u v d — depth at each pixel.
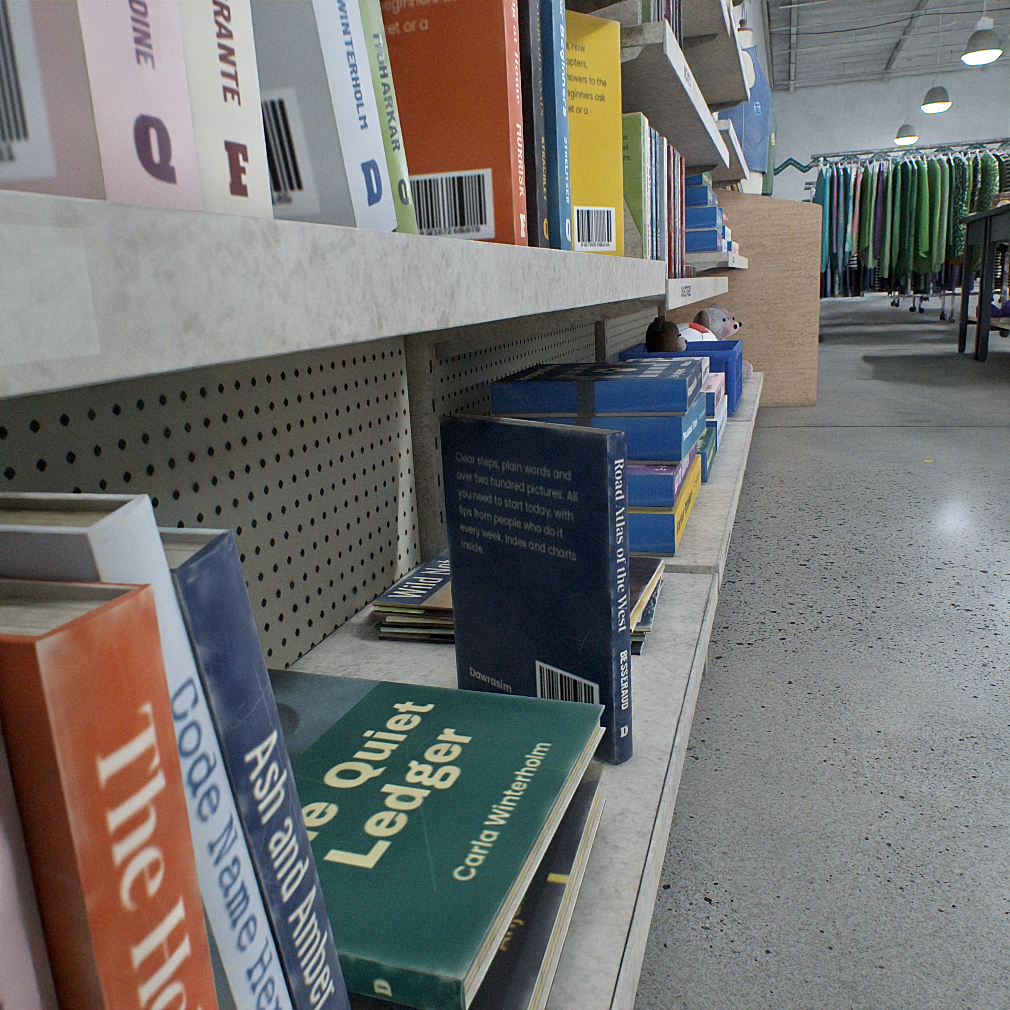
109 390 0.634
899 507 1.910
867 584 1.452
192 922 0.178
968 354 5.094
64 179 0.228
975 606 1.335
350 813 0.456
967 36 20.647
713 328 2.900
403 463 1.129
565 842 0.499
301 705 0.580
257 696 0.216
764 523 1.840
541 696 0.712
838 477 2.217
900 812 0.839
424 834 0.436
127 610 0.158
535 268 0.486
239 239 0.222
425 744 0.522
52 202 0.166
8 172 0.232
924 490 2.044
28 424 0.566
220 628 0.201
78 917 0.153
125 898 0.159
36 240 0.161
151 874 0.165
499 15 0.562
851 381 4.126
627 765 0.662
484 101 0.577
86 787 0.150
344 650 0.904
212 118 0.266
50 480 0.584
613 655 0.642
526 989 0.396
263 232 0.233
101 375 0.178
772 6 17.262
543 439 0.652
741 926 0.703
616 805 0.612
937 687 1.085
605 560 0.629
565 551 0.658
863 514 1.869
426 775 0.489
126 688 0.158
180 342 0.201
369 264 0.292
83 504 0.184
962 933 0.683
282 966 0.234
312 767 0.503
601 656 0.651
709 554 1.157
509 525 0.700
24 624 0.157
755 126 4.322
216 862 0.204
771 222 3.303
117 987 0.159
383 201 0.376
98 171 0.225
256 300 0.230
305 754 0.518
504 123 0.577
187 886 0.177
